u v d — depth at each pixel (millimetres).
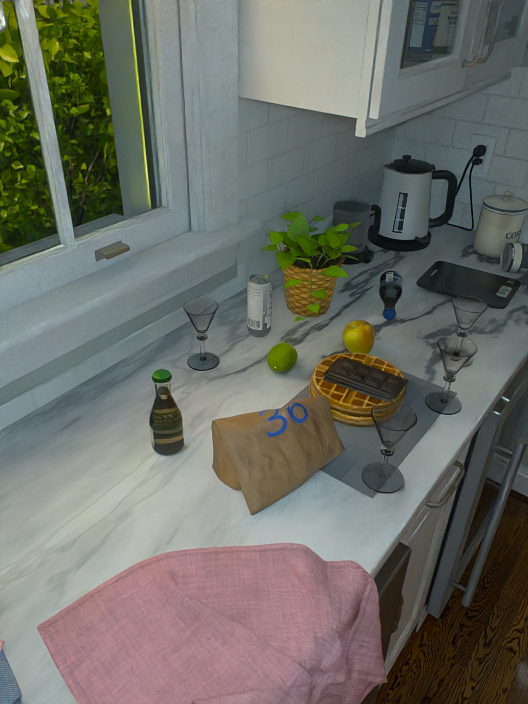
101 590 771
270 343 1265
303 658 700
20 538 838
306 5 1023
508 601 1784
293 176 1465
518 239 1629
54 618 739
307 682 685
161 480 933
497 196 1620
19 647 710
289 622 739
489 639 1685
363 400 1048
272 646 705
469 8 1171
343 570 800
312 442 918
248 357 1220
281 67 1103
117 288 1060
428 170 1583
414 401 1109
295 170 1462
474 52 1270
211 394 1115
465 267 1549
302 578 774
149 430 1029
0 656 697
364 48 994
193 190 1227
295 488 915
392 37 975
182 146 1180
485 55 1326
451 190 1631
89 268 1101
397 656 1514
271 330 1309
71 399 1096
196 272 1279
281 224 1498
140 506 889
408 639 1664
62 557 813
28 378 1041
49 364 1067
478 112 1656
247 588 777
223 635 715
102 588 773
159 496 905
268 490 883
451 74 1216
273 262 1531
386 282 1398
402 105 1090
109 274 1104
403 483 937
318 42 1038
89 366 1137
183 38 1075
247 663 689
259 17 1087
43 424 1037
